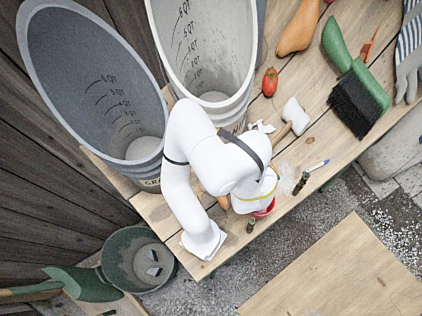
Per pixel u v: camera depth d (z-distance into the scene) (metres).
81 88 0.702
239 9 0.700
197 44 0.779
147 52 0.874
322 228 1.720
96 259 1.631
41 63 0.642
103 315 1.475
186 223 0.600
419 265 1.758
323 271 1.710
